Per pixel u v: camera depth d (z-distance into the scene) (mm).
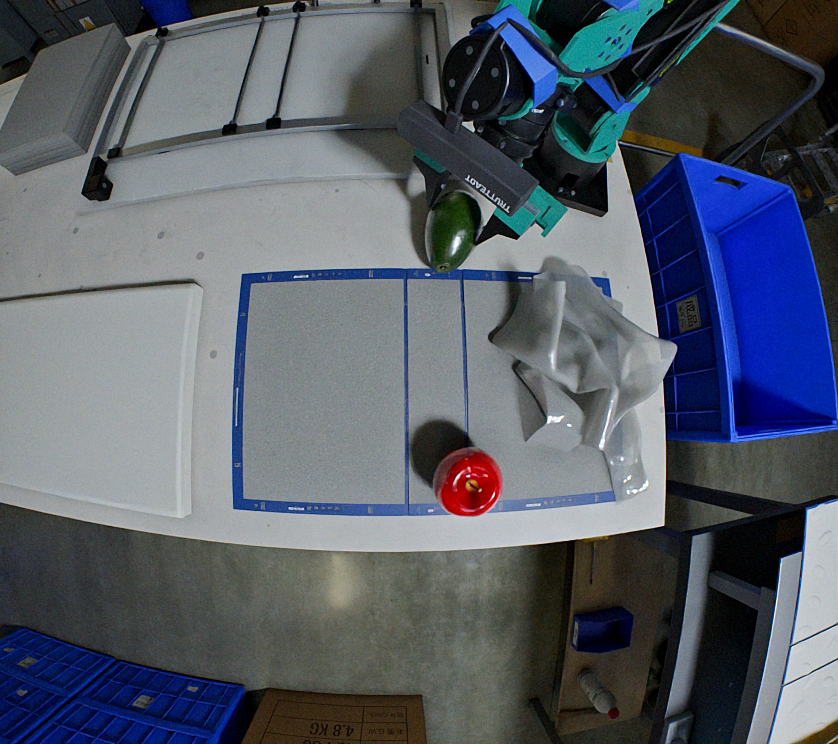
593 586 960
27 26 1271
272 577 1132
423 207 460
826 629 307
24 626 1066
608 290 446
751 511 663
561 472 417
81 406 402
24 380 405
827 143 1105
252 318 438
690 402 605
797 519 463
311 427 423
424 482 416
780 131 890
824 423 516
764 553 457
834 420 495
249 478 415
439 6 492
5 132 418
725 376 507
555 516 413
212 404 428
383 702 1035
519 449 421
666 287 667
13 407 400
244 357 432
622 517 412
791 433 489
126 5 1226
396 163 456
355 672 1088
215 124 468
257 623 1108
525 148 278
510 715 1062
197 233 456
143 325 415
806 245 545
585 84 311
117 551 1130
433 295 443
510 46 179
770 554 457
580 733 1043
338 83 477
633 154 1349
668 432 660
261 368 431
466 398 430
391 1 508
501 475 356
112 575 1116
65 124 415
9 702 668
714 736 410
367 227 456
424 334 437
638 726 1038
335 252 452
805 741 280
